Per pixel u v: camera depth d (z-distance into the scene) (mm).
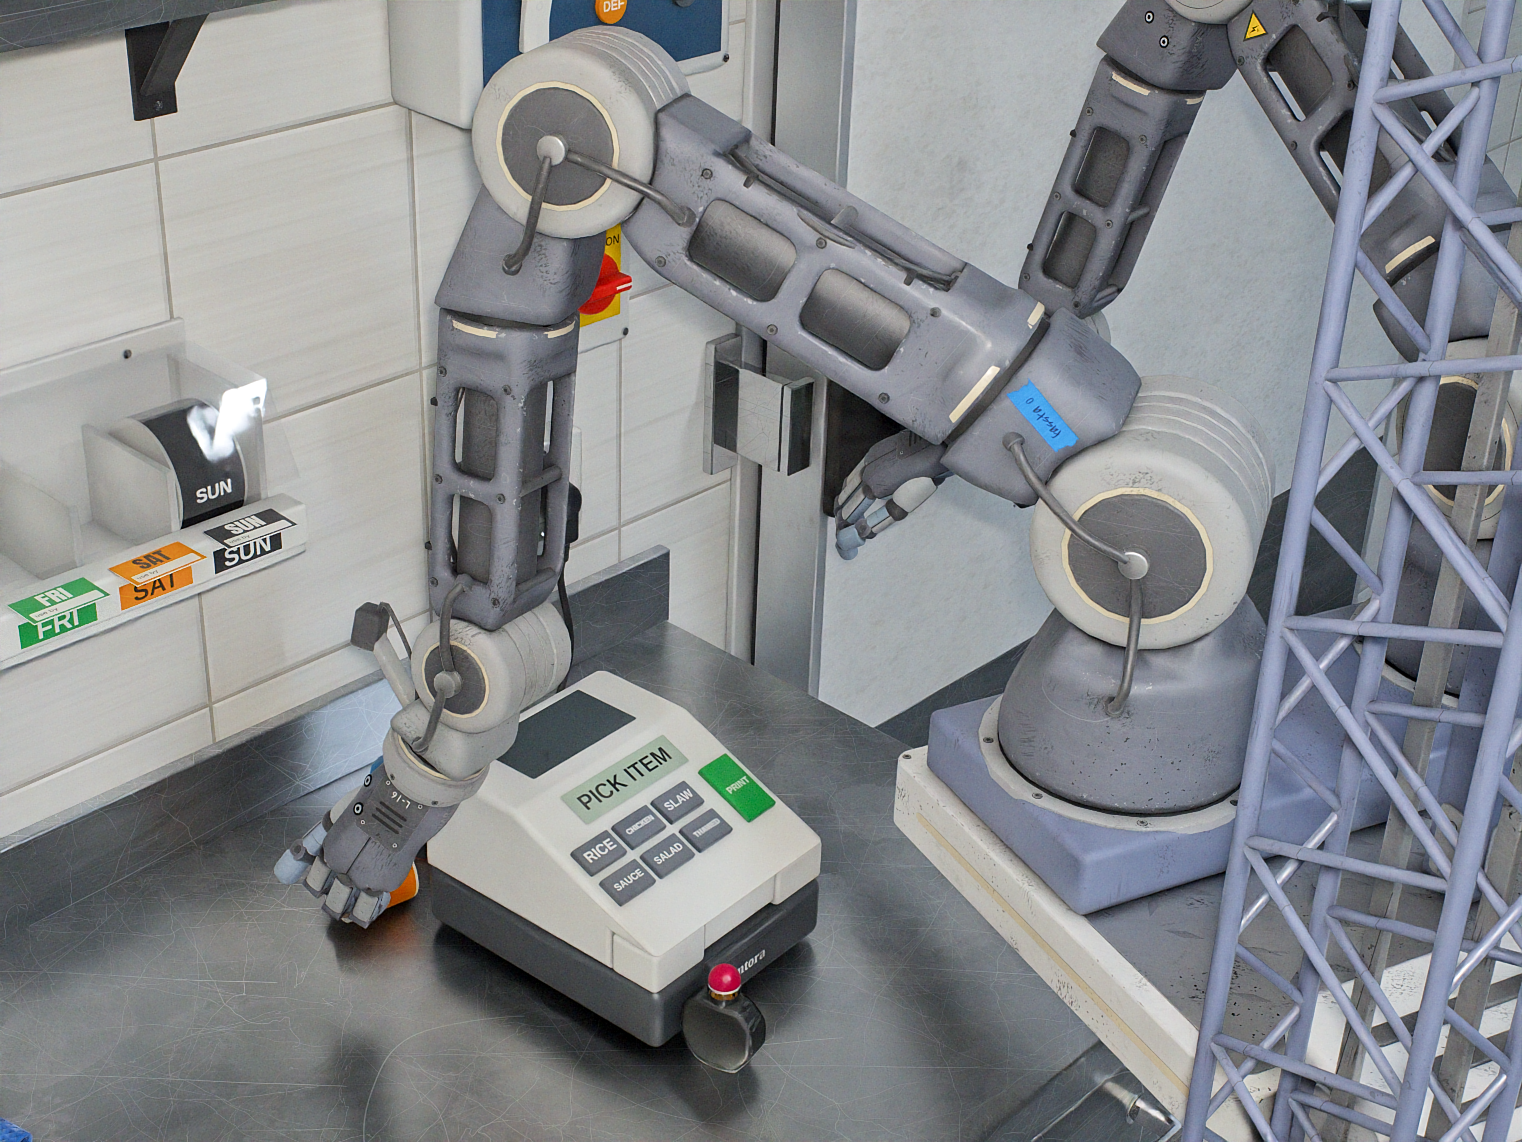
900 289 1112
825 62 1687
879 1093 1375
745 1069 1390
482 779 1336
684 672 1812
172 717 1536
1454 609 836
